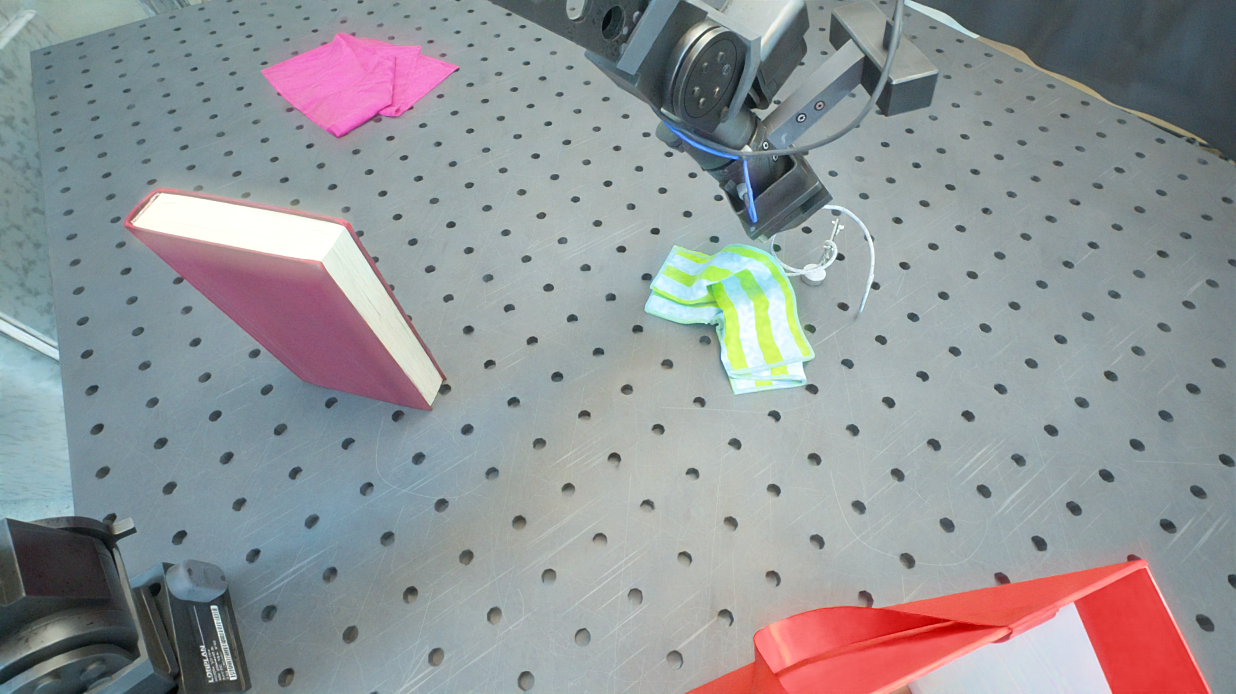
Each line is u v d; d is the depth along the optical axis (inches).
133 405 20.06
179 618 13.96
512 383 20.17
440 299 22.46
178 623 13.83
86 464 18.81
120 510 17.89
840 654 10.21
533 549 16.87
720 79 12.98
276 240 12.80
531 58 32.49
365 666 15.24
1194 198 24.60
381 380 17.91
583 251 23.75
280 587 16.45
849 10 15.77
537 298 22.36
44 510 52.96
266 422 19.53
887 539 16.77
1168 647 7.01
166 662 12.84
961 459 18.12
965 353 20.39
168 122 29.82
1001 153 26.64
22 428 40.35
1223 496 17.24
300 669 15.24
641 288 22.52
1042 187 25.24
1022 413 18.99
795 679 9.67
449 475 18.26
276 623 15.90
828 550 16.64
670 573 16.39
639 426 19.08
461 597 16.17
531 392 19.94
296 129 29.35
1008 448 18.29
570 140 28.06
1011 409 19.08
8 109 36.12
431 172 26.93
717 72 12.70
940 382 19.74
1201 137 26.83
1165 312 21.19
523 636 15.56
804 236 23.91
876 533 16.88
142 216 13.37
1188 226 23.66
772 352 20.11
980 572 16.19
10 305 35.04
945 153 26.75
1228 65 24.89
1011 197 25.33
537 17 9.04
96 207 26.13
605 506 17.56
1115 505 17.17
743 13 14.32
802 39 14.91
